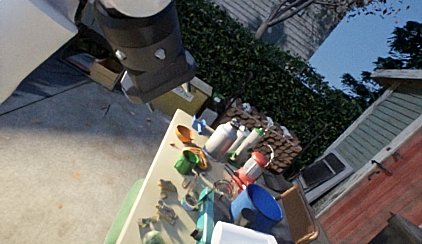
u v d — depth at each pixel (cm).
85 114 209.3
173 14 24.1
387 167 263.8
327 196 315.1
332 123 364.7
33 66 20.2
